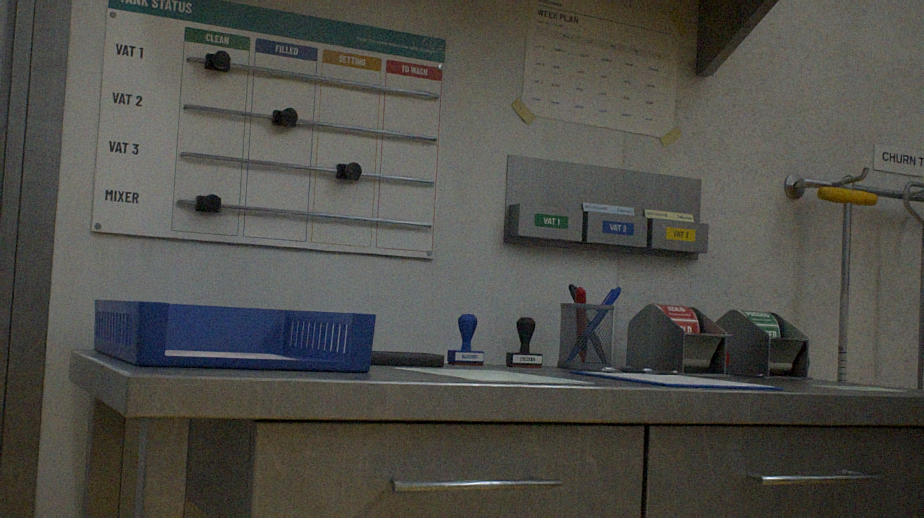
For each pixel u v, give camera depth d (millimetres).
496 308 1723
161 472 1012
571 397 1175
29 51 1433
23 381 1419
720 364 1644
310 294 1592
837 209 2036
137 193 1483
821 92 2027
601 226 1768
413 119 1662
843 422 1341
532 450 1188
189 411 1000
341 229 1608
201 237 1519
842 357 1904
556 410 1166
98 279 1465
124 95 1479
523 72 1754
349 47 1621
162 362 1098
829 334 2020
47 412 1434
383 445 1114
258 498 1057
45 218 1436
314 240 1590
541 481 1146
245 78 1552
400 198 1650
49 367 1436
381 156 1638
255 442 1057
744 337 1724
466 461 1153
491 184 1725
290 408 1041
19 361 1418
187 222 1511
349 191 1615
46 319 1433
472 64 1716
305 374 1108
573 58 1794
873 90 2083
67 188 1451
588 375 1427
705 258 1902
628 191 1833
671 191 1871
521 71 1754
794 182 1992
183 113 1513
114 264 1475
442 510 1140
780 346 1692
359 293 1625
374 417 1077
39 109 1436
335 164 1607
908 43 2127
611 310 1815
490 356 1716
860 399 1354
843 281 1913
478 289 1710
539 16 1768
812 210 2010
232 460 1123
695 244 1848
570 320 1631
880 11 2097
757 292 1949
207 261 1529
